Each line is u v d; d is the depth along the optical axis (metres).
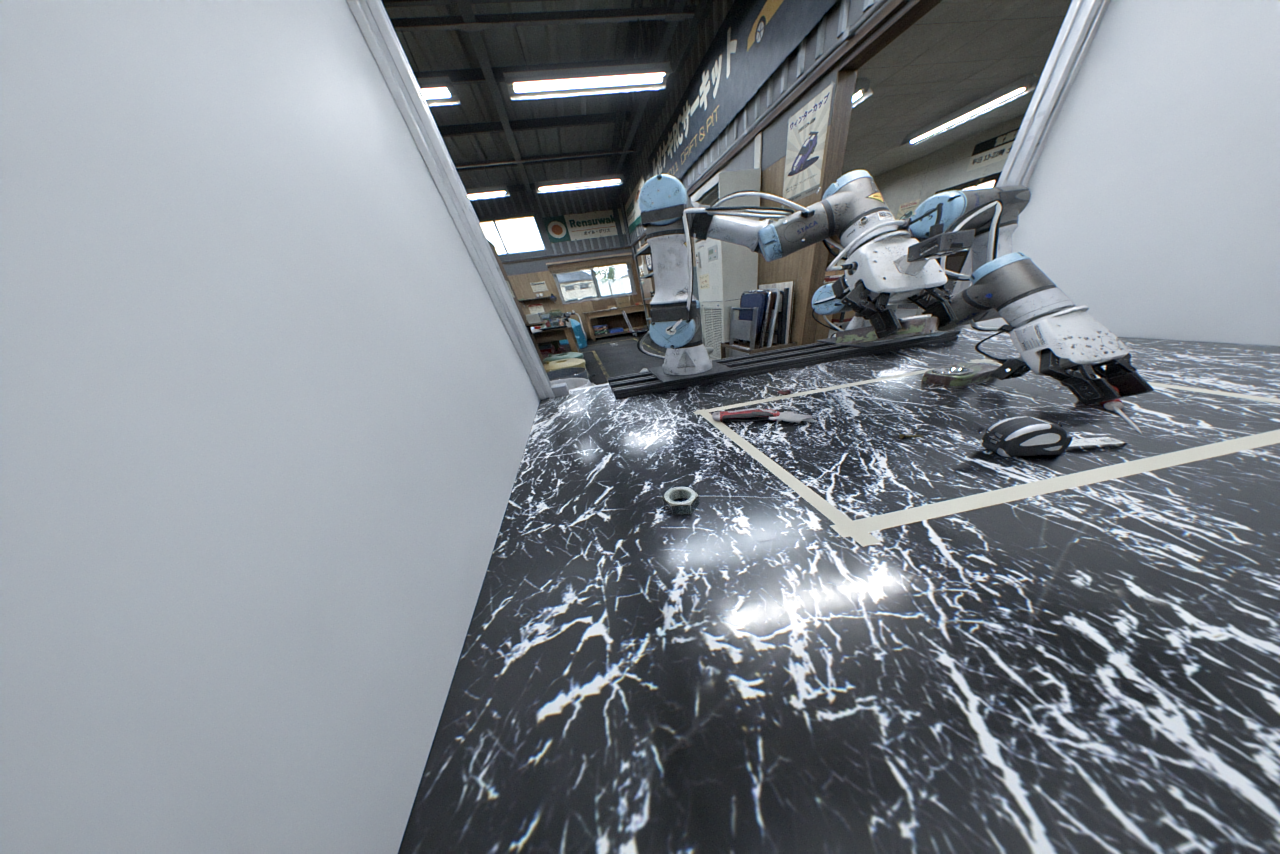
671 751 0.164
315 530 0.155
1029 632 0.192
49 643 0.081
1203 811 0.127
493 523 0.342
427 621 0.206
